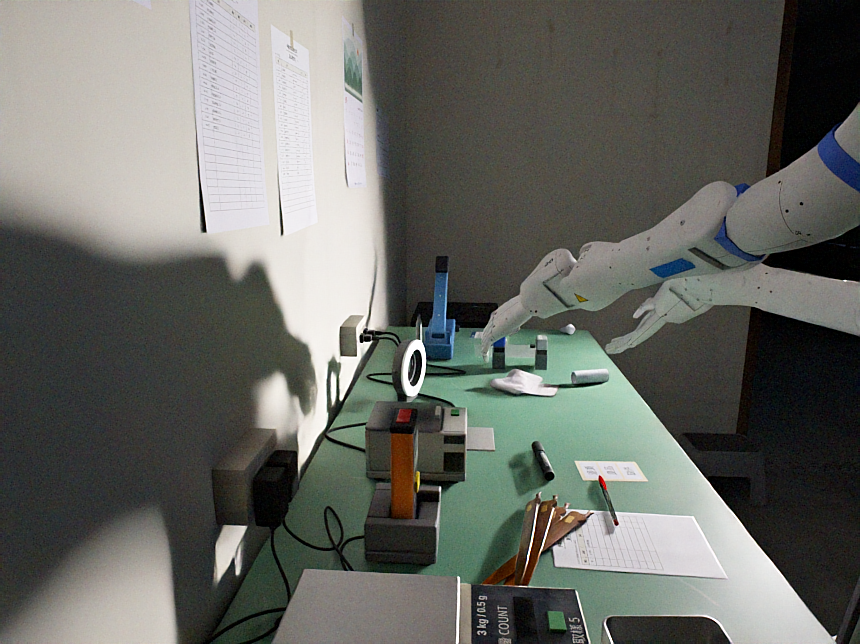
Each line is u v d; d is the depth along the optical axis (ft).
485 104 8.658
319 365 3.877
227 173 2.325
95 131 1.500
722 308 9.001
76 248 1.437
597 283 3.245
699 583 2.433
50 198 1.342
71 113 1.406
